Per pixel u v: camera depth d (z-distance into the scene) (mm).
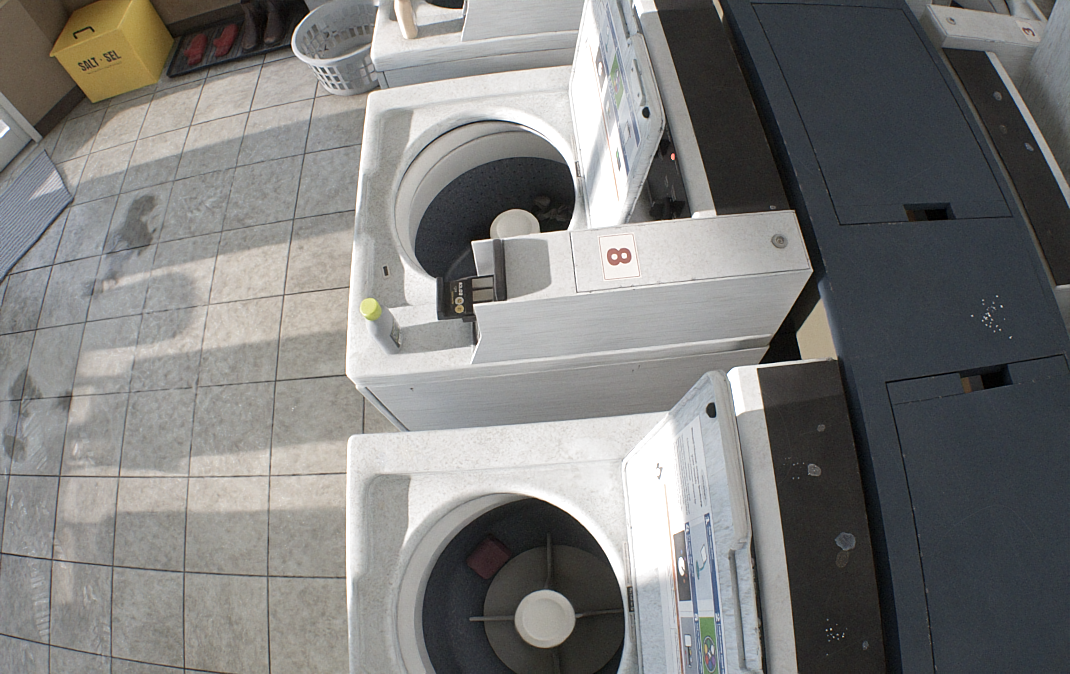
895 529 672
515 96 1265
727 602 543
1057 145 983
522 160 1482
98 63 2567
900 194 860
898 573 650
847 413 755
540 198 1567
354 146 2428
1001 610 610
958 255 811
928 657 602
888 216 846
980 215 836
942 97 937
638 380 1142
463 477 963
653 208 1006
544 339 950
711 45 1030
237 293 2197
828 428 749
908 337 768
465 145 1331
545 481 951
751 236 839
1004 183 857
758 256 826
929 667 597
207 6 2795
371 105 1274
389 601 891
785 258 821
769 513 716
